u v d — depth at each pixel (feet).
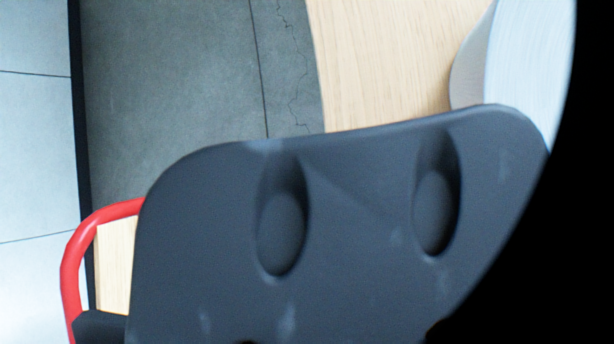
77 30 5.498
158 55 4.557
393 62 0.919
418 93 0.848
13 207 3.805
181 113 4.193
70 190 4.384
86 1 5.572
